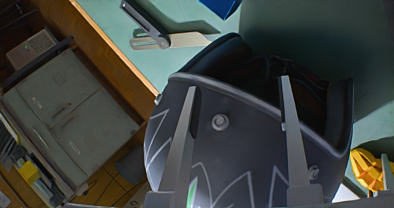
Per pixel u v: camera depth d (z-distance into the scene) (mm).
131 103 2318
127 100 2328
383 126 397
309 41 398
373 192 475
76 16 2083
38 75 2012
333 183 286
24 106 1877
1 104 1775
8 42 2609
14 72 2085
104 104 2198
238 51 399
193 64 387
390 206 81
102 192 2565
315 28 381
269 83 418
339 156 276
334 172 280
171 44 538
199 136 260
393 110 373
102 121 2139
